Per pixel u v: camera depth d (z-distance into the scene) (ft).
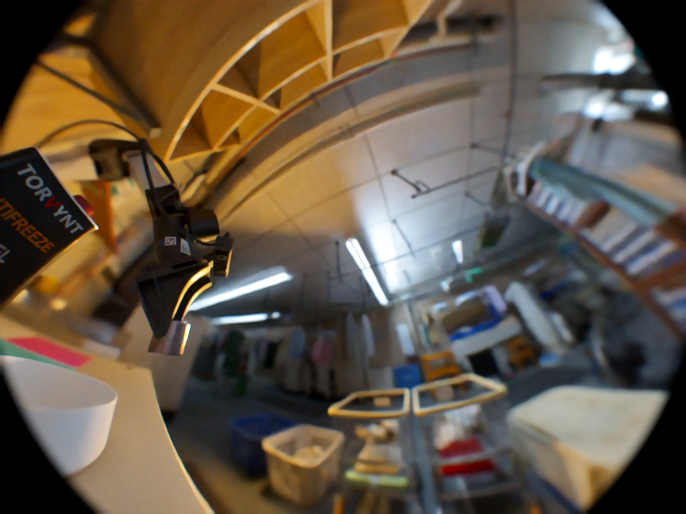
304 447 1.987
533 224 5.841
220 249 0.576
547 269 5.883
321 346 10.304
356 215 5.413
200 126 0.985
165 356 2.447
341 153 3.682
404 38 1.283
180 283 0.420
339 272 5.194
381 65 1.799
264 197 4.546
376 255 7.345
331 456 1.455
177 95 0.385
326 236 6.159
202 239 0.656
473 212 5.309
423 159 3.754
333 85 2.162
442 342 8.067
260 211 4.954
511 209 5.029
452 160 3.672
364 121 2.459
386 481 0.740
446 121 2.786
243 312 14.613
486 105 2.151
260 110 1.461
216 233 0.716
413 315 10.435
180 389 2.307
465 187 4.396
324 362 9.290
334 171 4.094
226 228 5.362
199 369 7.315
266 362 11.560
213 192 3.669
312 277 8.649
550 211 1.813
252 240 6.039
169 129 0.518
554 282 5.093
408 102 1.998
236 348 8.178
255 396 6.317
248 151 3.308
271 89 0.904
